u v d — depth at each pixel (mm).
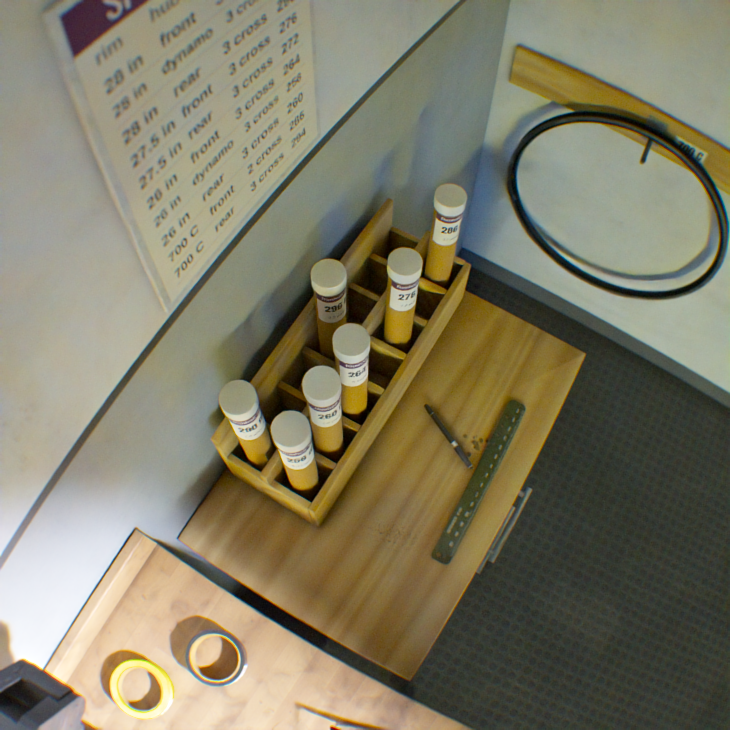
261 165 751
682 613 1746
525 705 1645
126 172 538
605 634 1732
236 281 869
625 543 1857
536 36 1369
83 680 875
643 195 1587
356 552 1102
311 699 881
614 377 2106
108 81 454
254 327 999
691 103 1263
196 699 874
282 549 1103
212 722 858
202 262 743
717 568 1804
